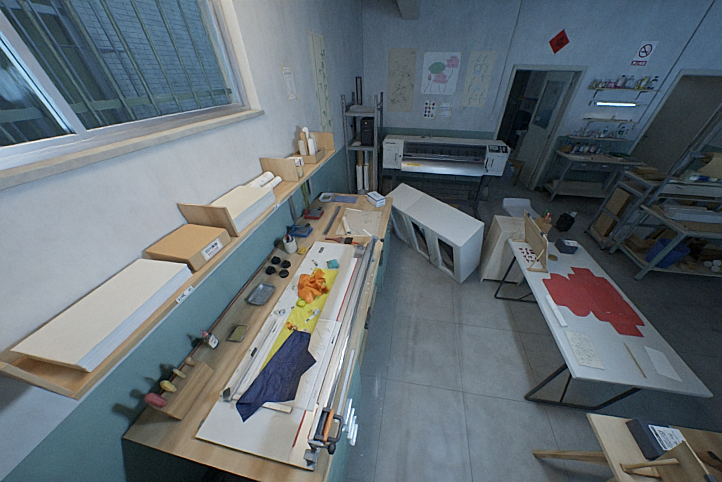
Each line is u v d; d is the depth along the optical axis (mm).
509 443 1405
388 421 1512
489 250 2358
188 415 868
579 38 3079
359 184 3847
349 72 3080
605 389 1641
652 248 2460
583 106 3543
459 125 4053
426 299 2357
